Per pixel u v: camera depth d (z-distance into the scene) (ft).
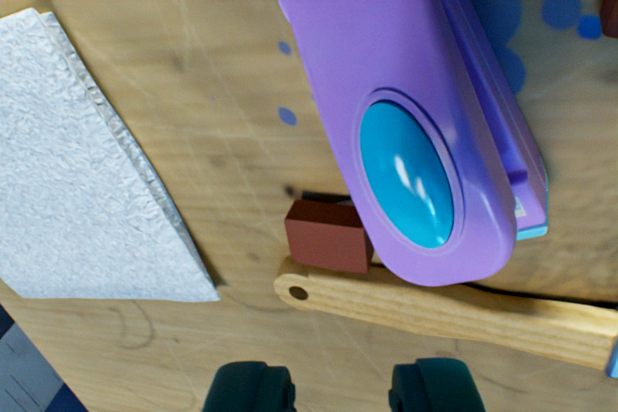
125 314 1.069
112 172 0.741
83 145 0.723
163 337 1.079
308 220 0.663
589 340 0.652
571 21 0.478
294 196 0.721
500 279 0.699
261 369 0.267
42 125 0.720
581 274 0.653
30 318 1.219
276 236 0.782
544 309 0.672
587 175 0.568
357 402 1.003
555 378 0.787
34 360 7.205
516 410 0.865
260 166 0.706
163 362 1.149
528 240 0.646
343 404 1.023
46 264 0.958
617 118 0.521
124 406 1.374
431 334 0.744
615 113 0.519
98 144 0.714
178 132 0.713
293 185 0.709
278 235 0.779
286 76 0.607
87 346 1.218
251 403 0.237
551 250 0.644
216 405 0.238
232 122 0.674
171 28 0.615
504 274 0.691
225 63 0.622
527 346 0.695
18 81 0.682
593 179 0.569
